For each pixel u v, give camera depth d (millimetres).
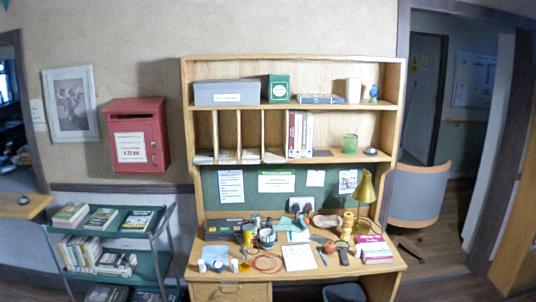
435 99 4018
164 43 1554
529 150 1778
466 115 3851
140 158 1599
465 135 3947
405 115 5012
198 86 1408
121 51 1556
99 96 1630
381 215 1913
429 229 2953
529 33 1561
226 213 1843
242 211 1842
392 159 1562
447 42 3523
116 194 1832
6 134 3665
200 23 1528
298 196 1824
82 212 1654
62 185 1781
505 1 1488
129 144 1572
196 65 1567
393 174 1820
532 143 1746
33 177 2059
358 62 1583
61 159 1746
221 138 1699
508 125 1879
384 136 1655
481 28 3454
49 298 1962
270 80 1459
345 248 1540
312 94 1576
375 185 1795
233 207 1835
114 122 1531
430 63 4091
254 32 1553
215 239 1637
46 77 1560
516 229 1877
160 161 1608
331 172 1780
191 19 1519
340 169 1776
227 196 1810
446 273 2287
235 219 1758
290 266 1428
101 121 1678
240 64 1573
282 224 1805
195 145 1629
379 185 1732
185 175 1801
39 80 1578
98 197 1837
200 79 1586
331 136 1713
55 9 1450
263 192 1808
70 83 1587
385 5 1515
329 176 1788
